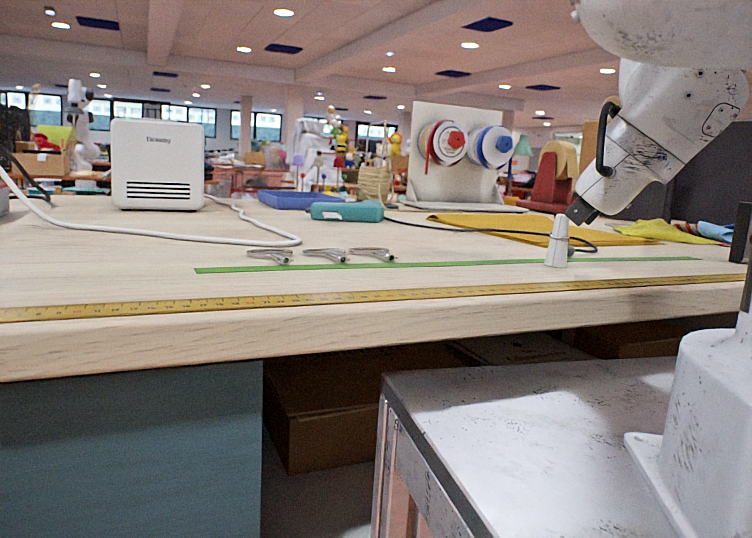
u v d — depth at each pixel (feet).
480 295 1.306
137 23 26.284
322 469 1.866
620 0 0.668
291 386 1.987
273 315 1.061
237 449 1.153
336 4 21.133
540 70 28.970
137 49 33.415
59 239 1.698
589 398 1.194
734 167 3.389
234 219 2.468
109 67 41.892
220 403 1.117
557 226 1.754
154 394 1.056
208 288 1.213
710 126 1.439
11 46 30.800
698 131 1.450
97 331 0.928
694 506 0.729
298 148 15.602
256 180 26.779
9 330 0.875
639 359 1.471
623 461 0.937
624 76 1.662
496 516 0.768
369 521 1.617
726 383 0.685
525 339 2.859
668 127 1.457
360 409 1.870
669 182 3.634
